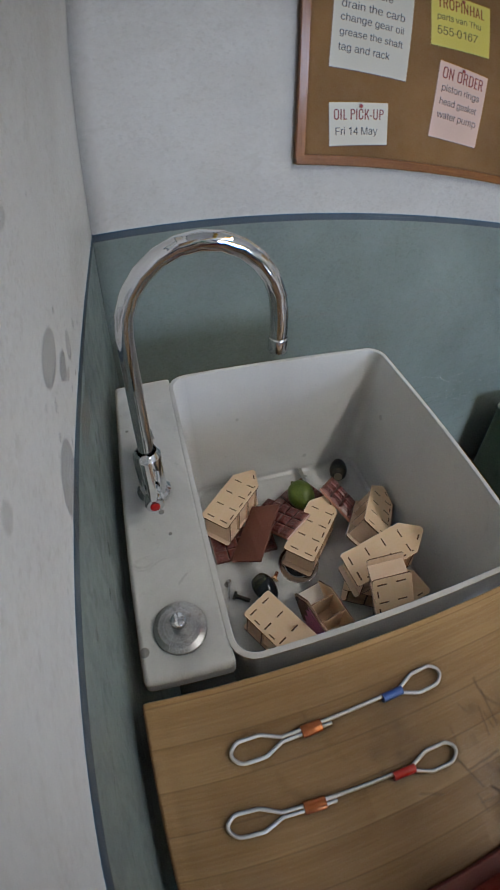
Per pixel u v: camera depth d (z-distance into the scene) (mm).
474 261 1194
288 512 950
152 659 479
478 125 873
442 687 414
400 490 930
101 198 831
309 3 618
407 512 912
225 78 722
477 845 297
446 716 392
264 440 1020
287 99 780
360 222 1030
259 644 805
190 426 934
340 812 336
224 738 386
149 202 869
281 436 1027
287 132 834
